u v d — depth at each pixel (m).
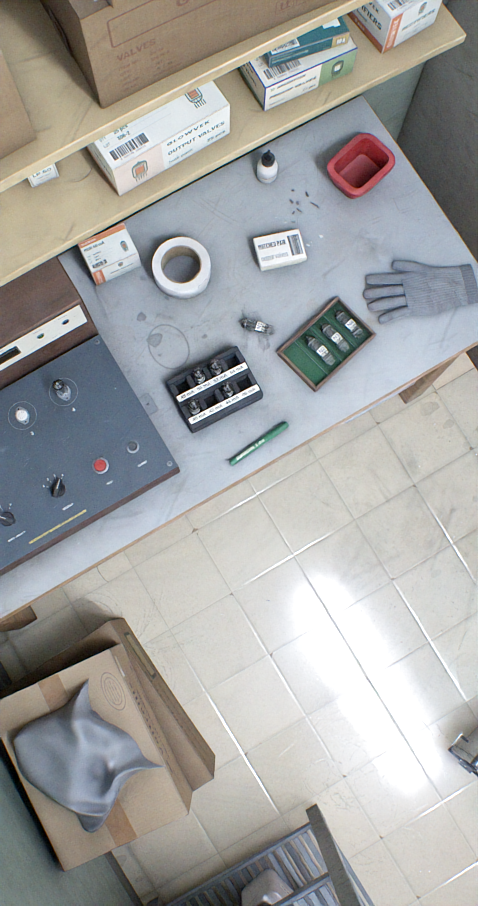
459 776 2.539
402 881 2.497
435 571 2.616
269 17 1.059
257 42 1.083
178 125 1.332
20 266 1.393
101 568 2.604
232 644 2.580
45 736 1.919
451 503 2.643
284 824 2.515
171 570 2.606
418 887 2.495
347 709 2.560
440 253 1.908
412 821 2.520
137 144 1.327
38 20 1.084
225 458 1.843
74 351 1.781
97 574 2.601
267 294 1.890
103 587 2.597
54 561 1.810
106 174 1.393
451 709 2.564
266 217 1.913
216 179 1.923
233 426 1.852
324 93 1.440
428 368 1.874
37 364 1.767
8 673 2.560
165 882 2.489
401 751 2.547
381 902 2.489
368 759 2.542
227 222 1.910
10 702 2.005
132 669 2.224
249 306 1.886
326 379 1.845
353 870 2.384
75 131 1.064
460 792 2.533
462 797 2.531
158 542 2.616
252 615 2.592
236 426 1.852
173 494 1.831
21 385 1.770
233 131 1.428
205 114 1.335
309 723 2.554
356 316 1.864
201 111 1.336
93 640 2.262
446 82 1.954
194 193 1.918
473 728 2.558
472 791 2.534
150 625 2.584
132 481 1.748
